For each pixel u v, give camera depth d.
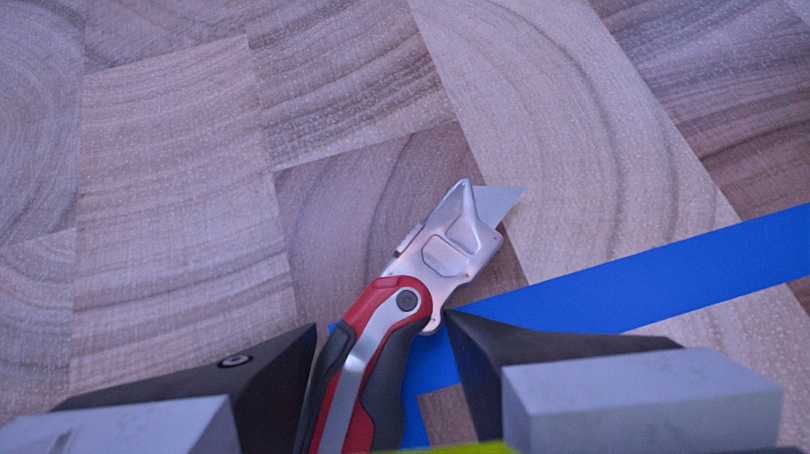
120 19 0.187
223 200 0.145
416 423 0.113
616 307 0.121
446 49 0.166
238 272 0.134
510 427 0.054
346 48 0.170
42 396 0.122
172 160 0.154
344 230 0.137
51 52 0.181
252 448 0.062
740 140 0.141
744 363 0.113
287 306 0.128
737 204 0.132
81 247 0.141
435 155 0.147
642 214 0.132
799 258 0.123
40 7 0.194
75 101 0.169
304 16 0.180
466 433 0.111
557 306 0.122
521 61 0.161
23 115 0.168
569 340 0.067
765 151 0.138
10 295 0.136
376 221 0.138
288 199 0.144
